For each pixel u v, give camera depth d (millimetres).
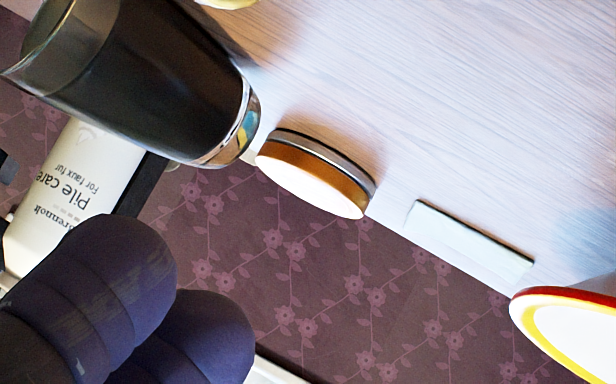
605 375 569
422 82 433
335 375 2197
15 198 2147
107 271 115
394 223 689
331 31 433
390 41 411
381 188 624
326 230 2239
